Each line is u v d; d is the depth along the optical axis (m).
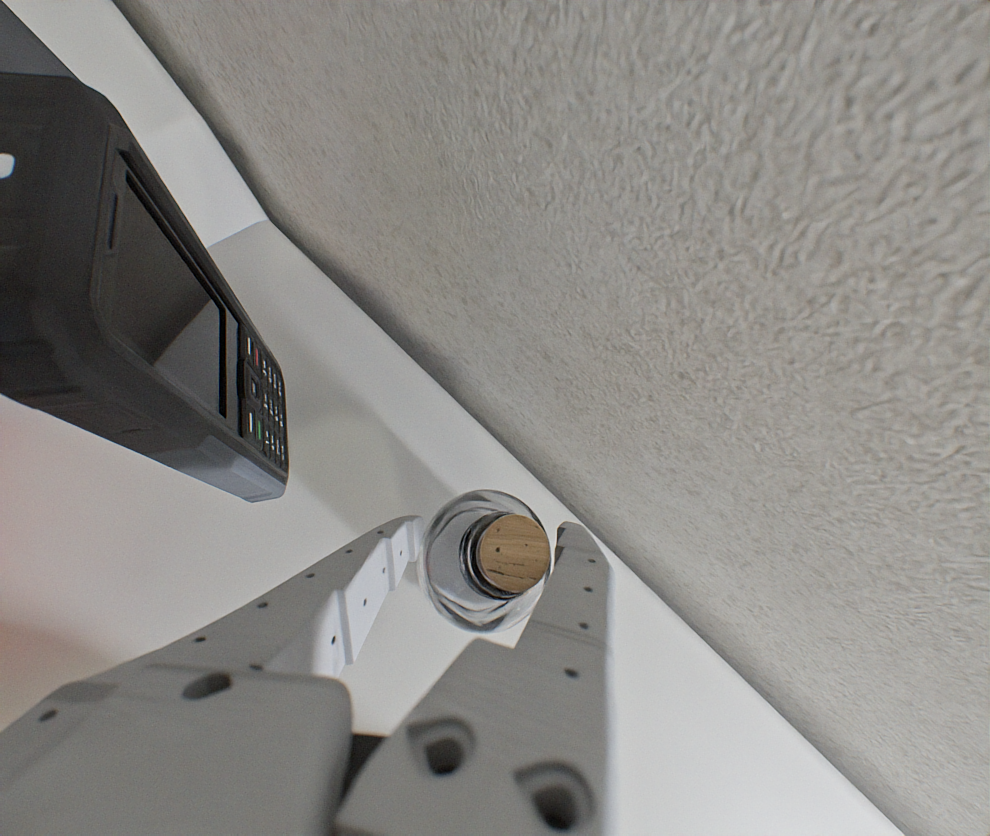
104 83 0.173
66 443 0.162
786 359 0.086
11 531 0.149
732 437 0.111
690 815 0.160
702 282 0.088
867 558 0.106
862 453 0.088
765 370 0.091
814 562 0.121
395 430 0.192
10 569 0.145
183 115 0.187
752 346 0.090
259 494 0.152
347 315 0.208
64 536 0.151
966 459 0.075
